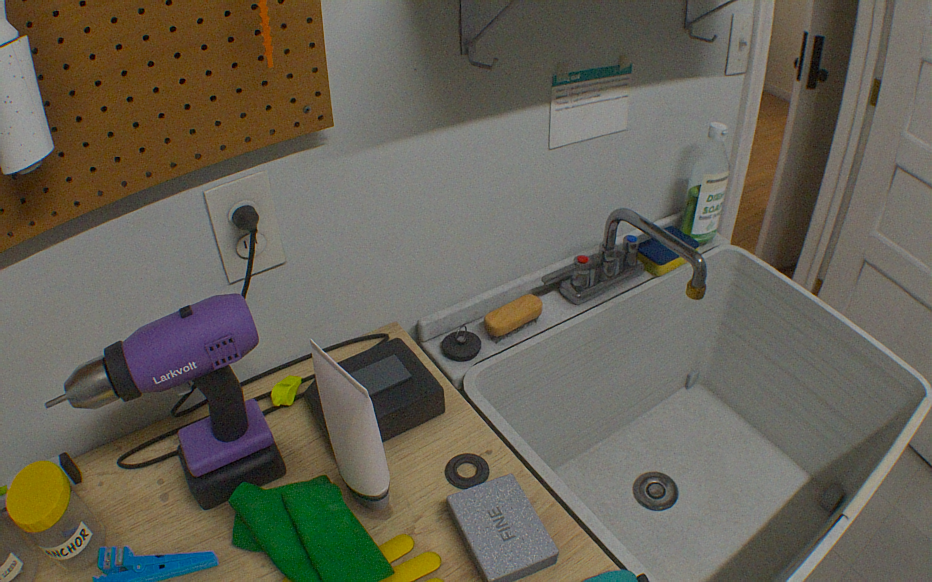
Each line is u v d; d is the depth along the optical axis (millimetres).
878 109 1377
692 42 811
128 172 462
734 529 895
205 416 643
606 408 1008
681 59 819
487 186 750
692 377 1133
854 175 1586
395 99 609
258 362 694
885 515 1413
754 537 878
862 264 1633
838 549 1355
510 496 542
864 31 1330
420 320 788
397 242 719
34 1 321
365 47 554
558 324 830
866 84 1402
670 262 909
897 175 1407
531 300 821
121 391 431
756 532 885
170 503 552
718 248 979
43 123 354
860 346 804
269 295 654
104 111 421
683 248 721
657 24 752
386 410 601
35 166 366
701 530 901
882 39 1288
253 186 566
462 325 832
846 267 1696
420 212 714
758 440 1040
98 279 515
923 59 1164
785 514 905
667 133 895
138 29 396
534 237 852
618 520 929
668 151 921
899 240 1474
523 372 820
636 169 900
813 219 1799
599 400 980
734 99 951
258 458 555
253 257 558
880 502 1452
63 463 533
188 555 490
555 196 830
